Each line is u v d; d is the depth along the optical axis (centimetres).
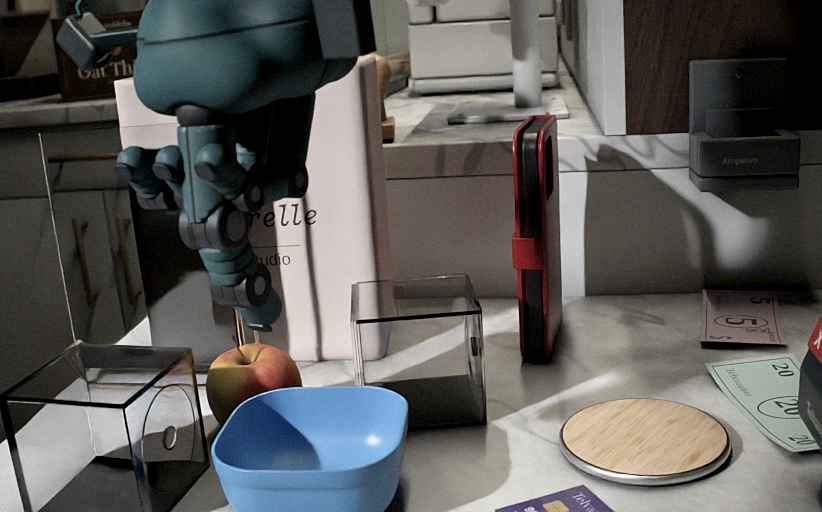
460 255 78.0
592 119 83.7
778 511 43.1
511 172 75.4
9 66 184.3
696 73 70.4
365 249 64.4
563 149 74.3
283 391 51.3
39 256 157.3
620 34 71.1
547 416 55.5
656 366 61.6
